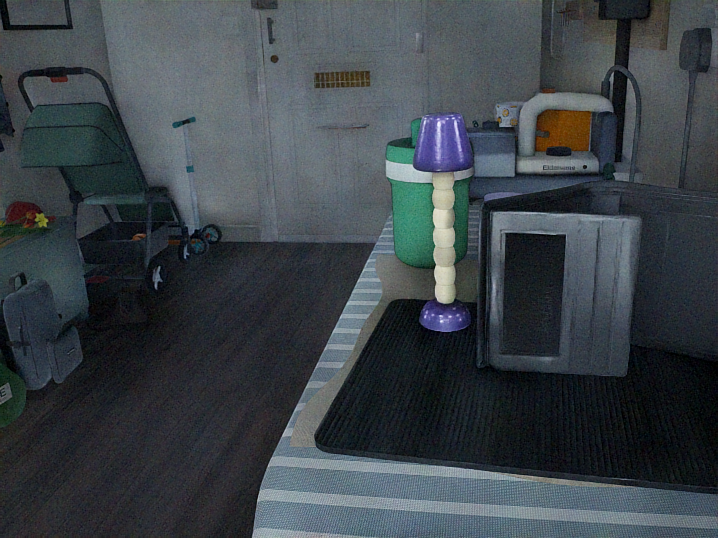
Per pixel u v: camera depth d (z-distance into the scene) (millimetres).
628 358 435
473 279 649
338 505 345
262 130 3610
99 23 3522
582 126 1218
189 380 2299
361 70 3435
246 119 3616
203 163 3739
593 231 411
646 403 415
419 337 521
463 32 3292
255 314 2829
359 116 3516
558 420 402
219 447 1912
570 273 423
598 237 412
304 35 3421
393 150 642
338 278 3205
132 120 3721
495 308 441
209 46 3514
